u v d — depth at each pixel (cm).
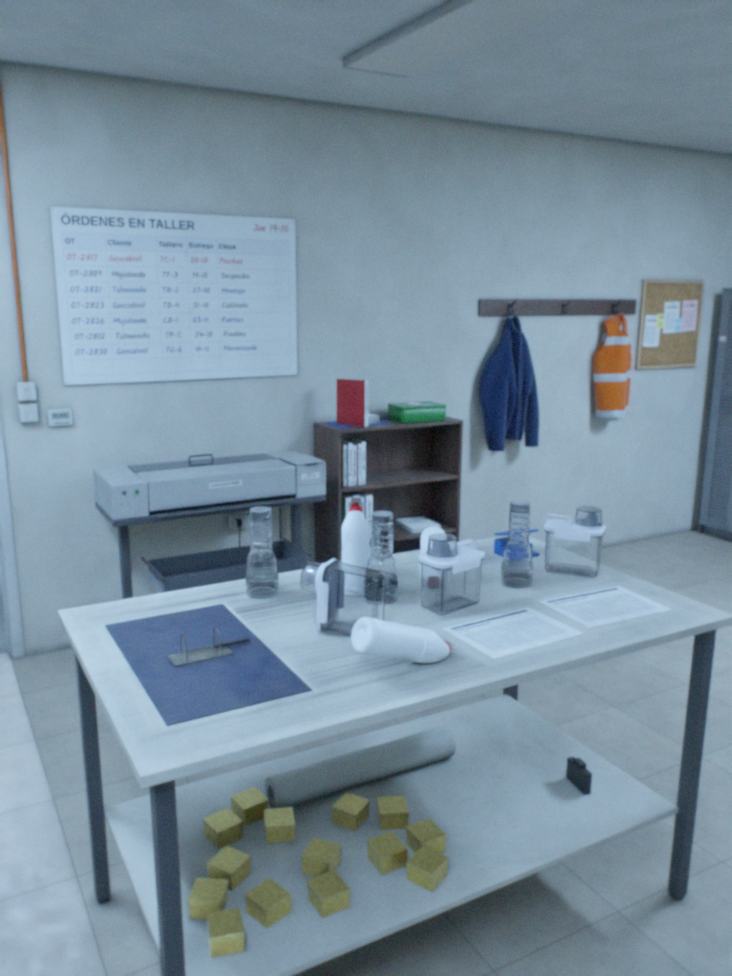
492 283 492.3
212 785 246.2
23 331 373.3
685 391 593.0
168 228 393.6
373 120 434.2
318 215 430.2
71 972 215.3
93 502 404.4
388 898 200.4
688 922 233.4
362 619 181.4
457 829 226.4
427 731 259.8
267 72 363.9
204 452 426.8
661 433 589.9
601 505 575.5
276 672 185.7
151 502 365.6
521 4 267.8
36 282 371.7
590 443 558.2
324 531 456.6
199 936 188.2
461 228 474.0
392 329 465.7
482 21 284.5
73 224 373.1
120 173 379.4
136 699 173.6
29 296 371.5
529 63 348.1
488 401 496.1
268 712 168.4
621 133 496.2
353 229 441.5
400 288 462.7
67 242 373.4
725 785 299.0
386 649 180.7
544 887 247.0
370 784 247.1
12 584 392.8
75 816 279.6
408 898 200.4
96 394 394.5
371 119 433.5
